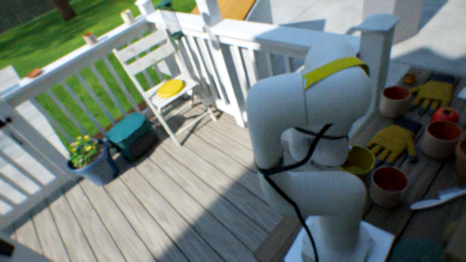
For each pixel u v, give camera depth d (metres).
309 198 0.458
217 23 1.711
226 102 2.331
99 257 1.780
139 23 2.239
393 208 0.682
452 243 0.257
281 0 4.211
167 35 2.311
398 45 2.561
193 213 1.829
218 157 2.143
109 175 2.231
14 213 2.149
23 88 1.869
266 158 0.414
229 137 2.276
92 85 3.812
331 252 0.569
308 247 0.589
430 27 2.630
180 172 2.138
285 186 0.462
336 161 0.550
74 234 1.976
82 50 2.072
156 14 2.237
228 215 1.746
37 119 3.518
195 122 2.396
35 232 2.095
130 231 1.862
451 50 2.308
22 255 0.901
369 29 0.981
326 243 0.571
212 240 1.651
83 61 2.106
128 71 2.097
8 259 0.849
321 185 0.458
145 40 2.129
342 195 0.444
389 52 1.064
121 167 2.375
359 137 0.870
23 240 2.069
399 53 2.470
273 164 0.425
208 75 2.259
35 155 2.097
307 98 0.349
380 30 0.955
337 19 3.264
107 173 2.205
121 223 1.932
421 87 0.932
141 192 2.096
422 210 0.660
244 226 1.662
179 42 2.263
